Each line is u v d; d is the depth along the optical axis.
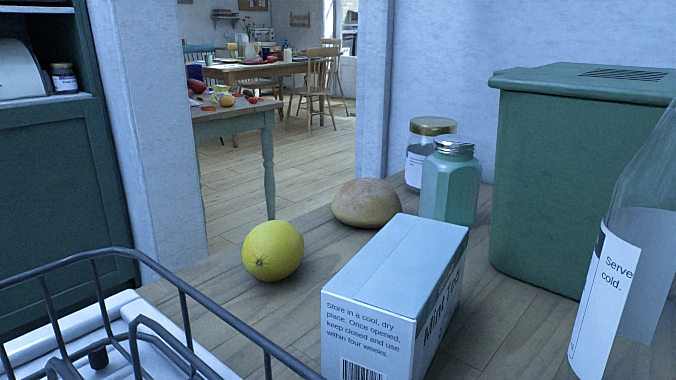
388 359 0.269
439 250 0.326
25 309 1.529
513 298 0.400
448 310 0.344
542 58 0.590
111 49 1.391
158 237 1.644
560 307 0.388
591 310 0.249
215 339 0.345
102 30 1.440
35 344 0.308
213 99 2.008
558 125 0.352
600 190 0.348
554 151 0.361
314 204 2.867
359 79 0.782
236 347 0.337
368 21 0.732
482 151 0.684
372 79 0.758
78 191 1.575
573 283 0.388
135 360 0.221
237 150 4.034
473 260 0.463
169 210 1.652
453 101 0.693
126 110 1.461
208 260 0.458
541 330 0.358
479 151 0.688
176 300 0.392
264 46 6.628
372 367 0.278
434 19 0.675
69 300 1.639
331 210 0.544
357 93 0.796
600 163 0.341
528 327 0.362
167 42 1.484
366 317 0.266
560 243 0.384
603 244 0.239
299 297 0.398
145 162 1.530
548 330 0.358
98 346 0.293
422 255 0.319
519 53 0.607
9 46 1.449
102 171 1.614
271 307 0.384
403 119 0.764
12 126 1.367
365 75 0.773
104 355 0.295
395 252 0.322
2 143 1.366
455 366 0.320
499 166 0.404
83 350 0.287
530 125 0.367
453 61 0.674
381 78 0.745
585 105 0.335
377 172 0.810
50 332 0.318
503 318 0.372
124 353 0.286
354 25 6.313
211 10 6.208
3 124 1.348
